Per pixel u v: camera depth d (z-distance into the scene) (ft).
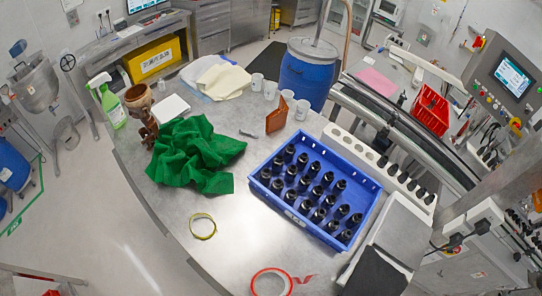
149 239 3.575
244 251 1.442
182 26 5.520
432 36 7.748
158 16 5.057
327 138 2.034
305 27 11.081
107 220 3.579
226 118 2.240
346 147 1.935
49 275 1.515
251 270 1.352
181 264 3.390
